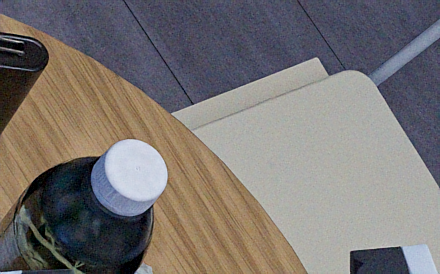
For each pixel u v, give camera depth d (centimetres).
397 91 195.4
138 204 49.9
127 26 175.0
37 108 73.2
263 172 115.0
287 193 115.3
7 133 71.4
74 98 74.8
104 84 76.3
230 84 179.3
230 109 118.7
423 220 122.0
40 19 168.3
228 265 74.6
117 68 170.8
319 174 118.2
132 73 171.6
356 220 117.8
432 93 199.0
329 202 117.2
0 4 166.2
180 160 76.5
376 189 120.9
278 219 113.4
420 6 207.3
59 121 73.5
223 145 114.2
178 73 175.6
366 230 117.9
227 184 77.4
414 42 124.6
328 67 190.4
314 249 113.8
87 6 173.2
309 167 118.0
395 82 196.1
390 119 126.2
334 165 119.7
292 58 187.6
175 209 74.6
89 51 169.8
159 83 173.1
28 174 70.8
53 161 72.0
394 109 193.2
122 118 75.8
